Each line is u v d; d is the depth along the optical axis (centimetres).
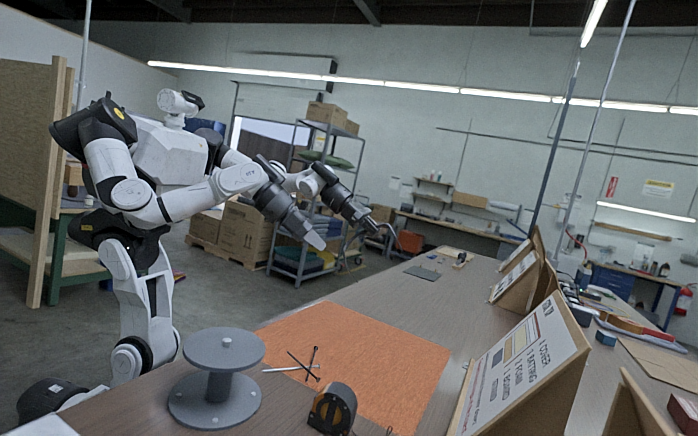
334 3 725.8
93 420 55.3
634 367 131.5
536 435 58.5
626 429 45.1
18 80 240.8
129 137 88.4
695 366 147.4
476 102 639.5
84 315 236.5
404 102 699.0
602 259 512.0
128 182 75.0
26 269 250.3
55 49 737.2
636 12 532.6
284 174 123.6
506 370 74.2
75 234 112.2
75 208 233.0
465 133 649.2
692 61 510.2
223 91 911.3
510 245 548.2
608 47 551.9
